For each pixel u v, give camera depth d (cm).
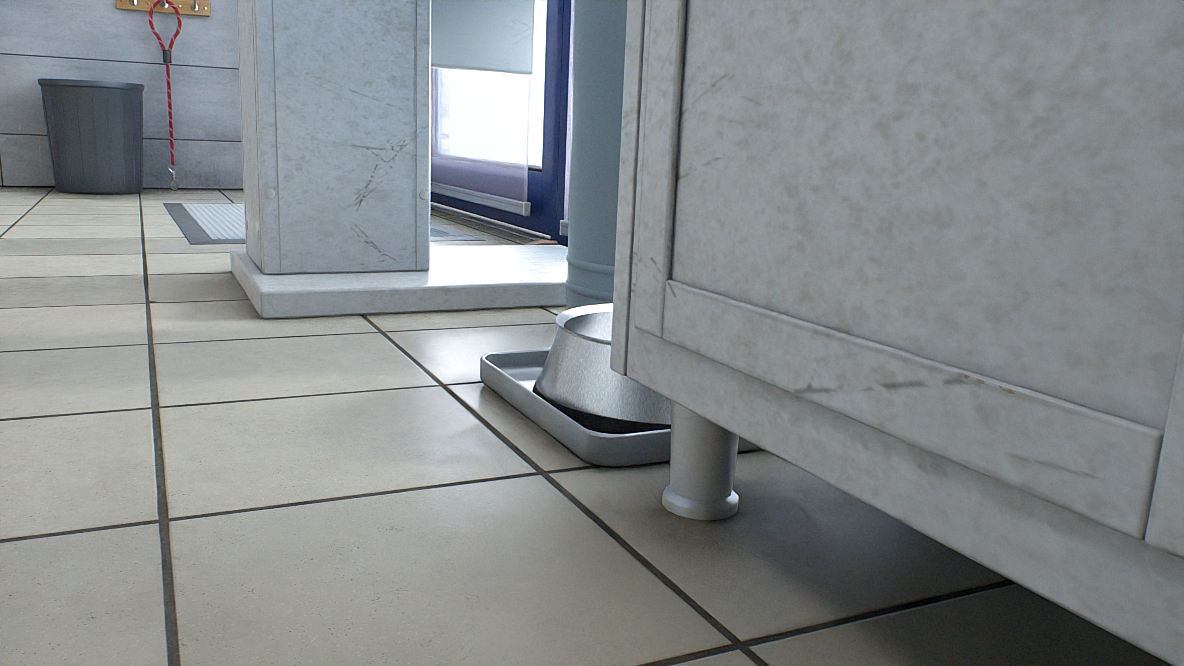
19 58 239.6
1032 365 27.0
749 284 39.4
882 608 40.8
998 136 27.6
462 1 114.5
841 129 33.7
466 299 103.4
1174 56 22.8
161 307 98.6
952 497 30.0
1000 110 27.5
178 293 106.9
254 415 63.8
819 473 36.0
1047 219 26.3
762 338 38.2
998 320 28.0
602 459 56.0
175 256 135.3
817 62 34.7
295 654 35.3
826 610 40.4
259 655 35.2
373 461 56.0
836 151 34.0
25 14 238.1
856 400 33.3
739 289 40.1
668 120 43.8
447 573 42.3
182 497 49.5
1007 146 27.3
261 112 99.6
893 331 32.0
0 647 35.0
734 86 39.6
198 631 36.6
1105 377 25.0
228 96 262.4
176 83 256.1
